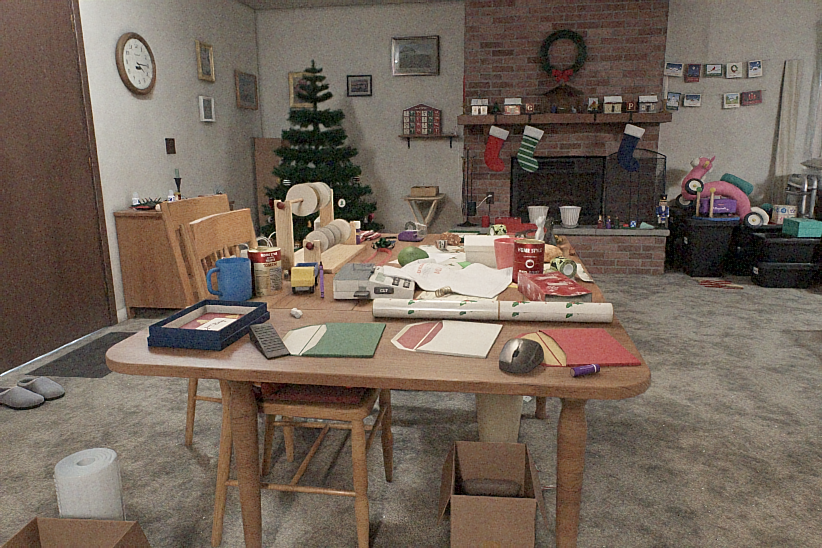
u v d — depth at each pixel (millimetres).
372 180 5951
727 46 5227
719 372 2912
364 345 1073
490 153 5062
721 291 4492
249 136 5709
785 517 1783
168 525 1770
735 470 2040
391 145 5848
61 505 1524
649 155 5122
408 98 5727
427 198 5225
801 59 5164
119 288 3826
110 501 1556
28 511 1842
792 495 1894
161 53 4228
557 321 1212
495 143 5034
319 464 2100
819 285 4656
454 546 1617
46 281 3212
